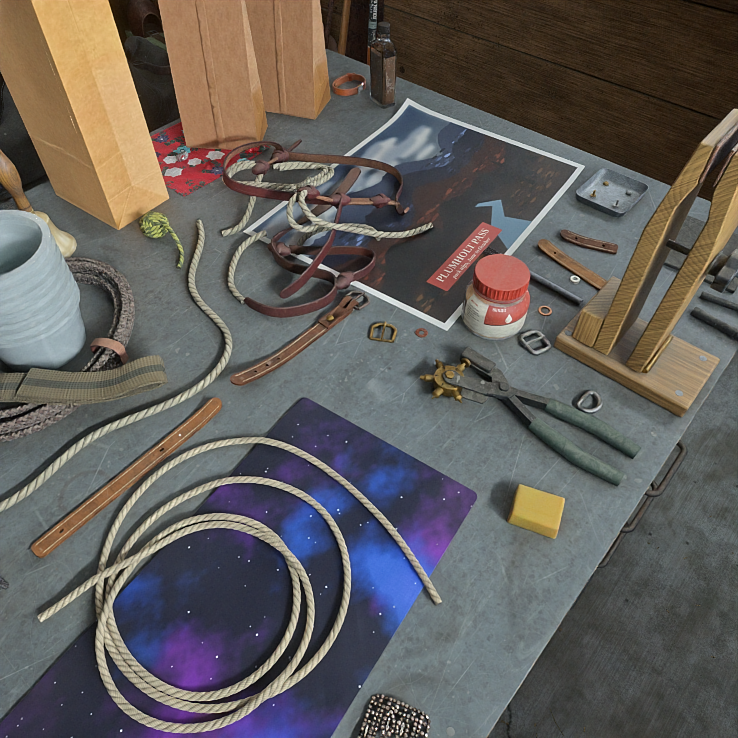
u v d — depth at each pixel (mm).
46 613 558
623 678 1401
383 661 539
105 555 593
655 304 825
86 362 757
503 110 2397
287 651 542
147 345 775
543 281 842
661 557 1584
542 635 553
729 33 1760
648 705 1366
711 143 522
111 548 604
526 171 1023
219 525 611
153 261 878
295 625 551
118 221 916
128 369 700
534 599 574
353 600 570
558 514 608
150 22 3074
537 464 666
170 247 898
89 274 827
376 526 617
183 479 654
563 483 652
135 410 711
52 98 791
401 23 2473
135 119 861
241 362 758
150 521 617
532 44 2164
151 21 3070
